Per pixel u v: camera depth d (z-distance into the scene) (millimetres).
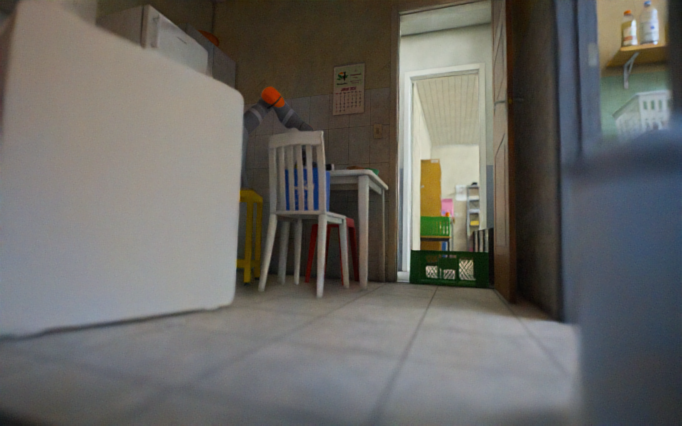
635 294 317
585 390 373
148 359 844
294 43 3406
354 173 2329
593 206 365
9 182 944
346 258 2387
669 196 299
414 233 4421
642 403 307
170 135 1328
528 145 2131
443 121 7278
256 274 2689
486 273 2599
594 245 362
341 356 932
